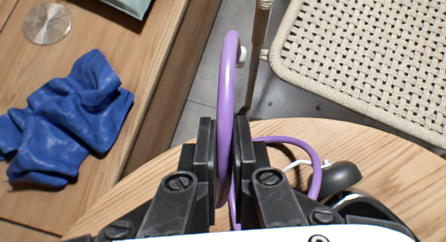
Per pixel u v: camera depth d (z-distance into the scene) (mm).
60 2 704
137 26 699
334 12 725
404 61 711
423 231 322
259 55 702
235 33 171
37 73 659
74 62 670
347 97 660
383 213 274
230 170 145
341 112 1110
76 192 603
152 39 693
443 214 328
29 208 591
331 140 342
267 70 1137
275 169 110
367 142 343
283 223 87
